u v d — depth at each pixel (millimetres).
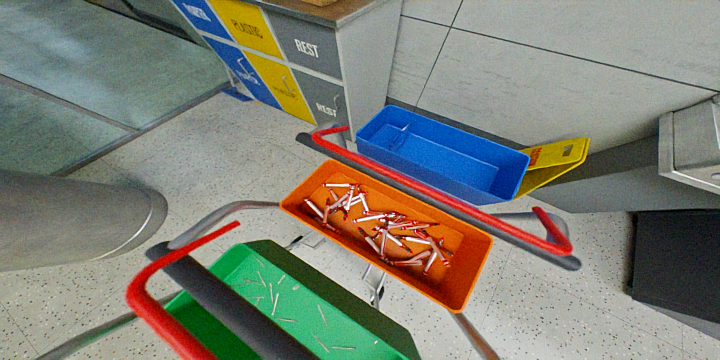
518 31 710
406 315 974
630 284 1040
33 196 750
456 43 852
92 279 1045
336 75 846
